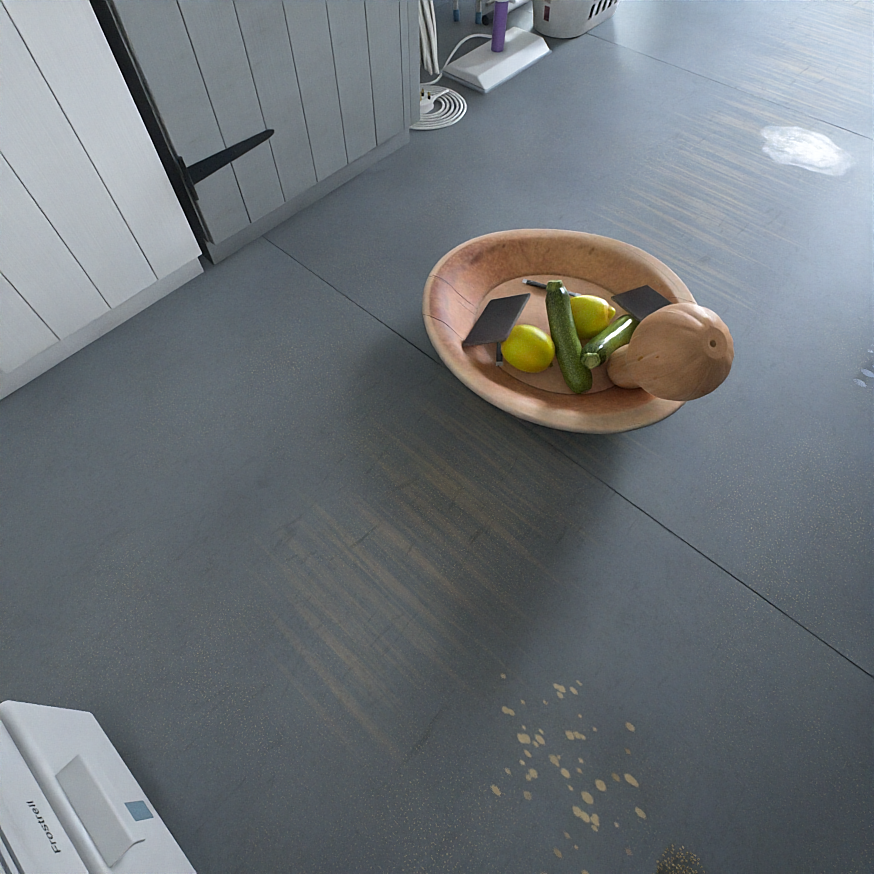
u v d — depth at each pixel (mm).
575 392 905
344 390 984
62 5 697
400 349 1031
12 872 391
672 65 1548
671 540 829
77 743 603
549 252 1070
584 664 742
